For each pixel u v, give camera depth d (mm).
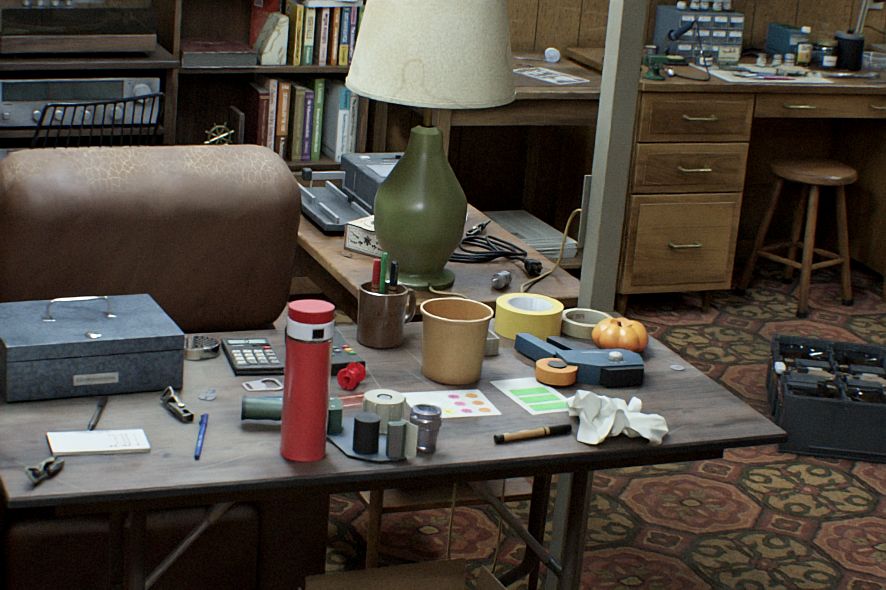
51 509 3325
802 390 4832
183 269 3111
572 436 2777
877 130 6105
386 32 3280
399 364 3016
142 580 2763
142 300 2934
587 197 3439
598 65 5693
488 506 4306
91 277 3055
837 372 4923
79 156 3060
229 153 3158
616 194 3399
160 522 3333
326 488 2645
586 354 3034
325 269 3743
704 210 5671
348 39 5341
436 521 4204
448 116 5175
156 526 3329
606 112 3357
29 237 2979
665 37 5785
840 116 5756
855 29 6309
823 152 6363
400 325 3082
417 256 3443
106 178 3018
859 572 4103
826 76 5794
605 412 2831
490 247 3779
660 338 5576
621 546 4151
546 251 5515
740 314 5870
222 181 3088
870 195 6164
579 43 5925
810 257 5868
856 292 6213
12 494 2413
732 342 5595
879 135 6096
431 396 2888
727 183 5675
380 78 3291
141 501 2542
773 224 6439
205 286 3144
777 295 6102
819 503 4465
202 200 3067
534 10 5828
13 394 2711
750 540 4231
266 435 2684
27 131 4878
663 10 5930
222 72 5204
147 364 2789
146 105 4986
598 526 4246
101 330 2784
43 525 3260
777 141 6275
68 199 2982
